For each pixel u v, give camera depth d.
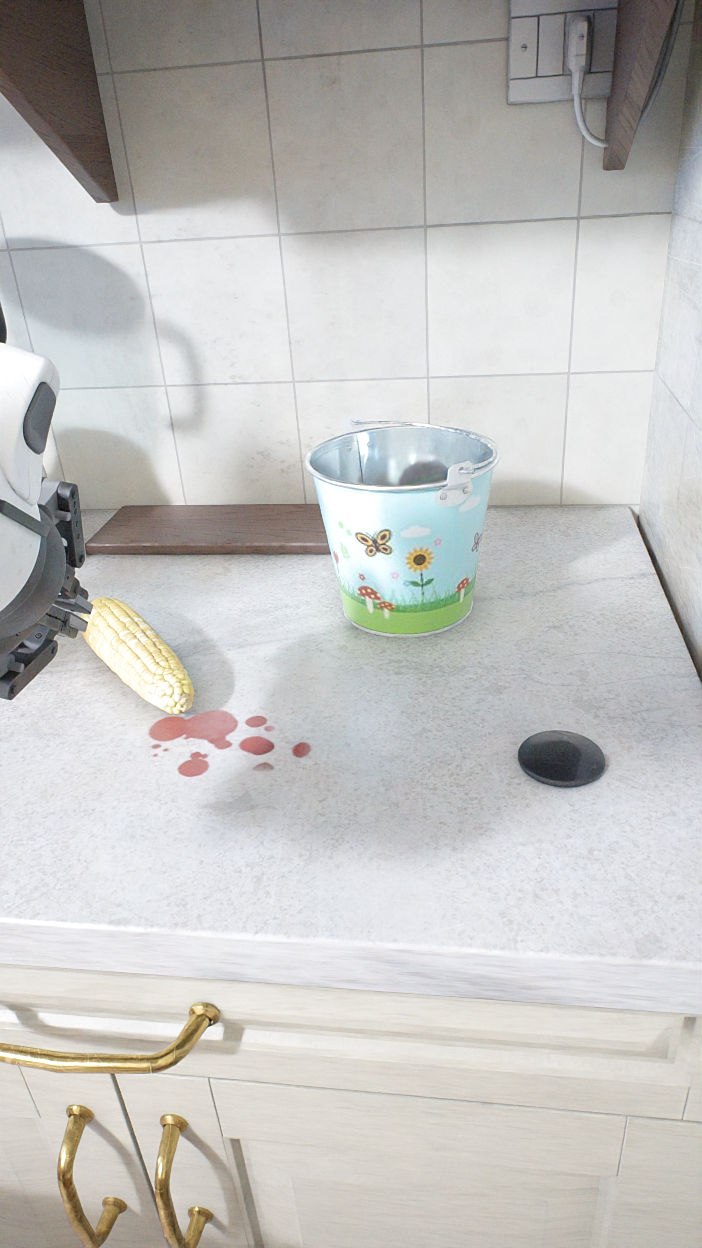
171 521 0.955
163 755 0.598
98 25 0.789
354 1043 0.546
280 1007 0.533
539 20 0.722
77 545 0.491
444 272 0.857
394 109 0.792
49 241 0.892
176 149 0.832
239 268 0.880
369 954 0.448
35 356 0.360
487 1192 0.608
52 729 0.635
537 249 0.835
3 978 0.560
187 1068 0.576
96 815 0.547
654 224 0.811
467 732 0.600
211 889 0.485
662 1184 0.571
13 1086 0.616
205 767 0.583
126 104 0.819
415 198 0.827
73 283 0.910
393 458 0.781
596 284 0.844
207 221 0.862
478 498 0.674
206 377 0.943
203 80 0.800
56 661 0.723
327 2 0.758
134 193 0.857
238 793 0.557
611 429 0.913
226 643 0.732
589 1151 0.563
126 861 0.509
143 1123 0.618
